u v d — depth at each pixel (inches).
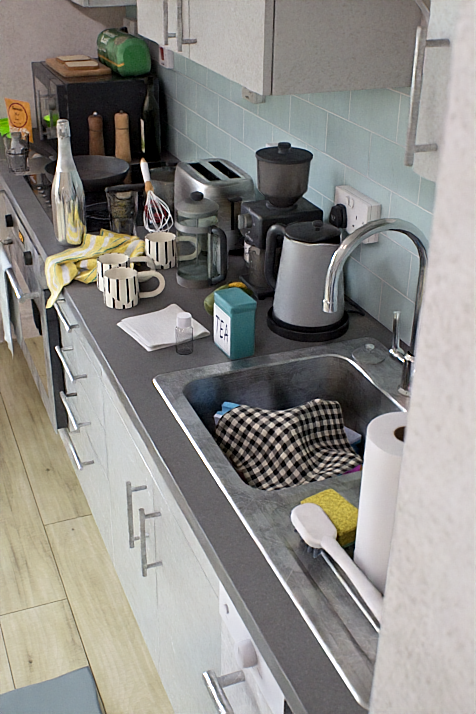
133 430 72.19
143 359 70.31
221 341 71.22
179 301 80.17
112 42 119.20
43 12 129.43
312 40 61.72
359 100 73.76
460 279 22.42
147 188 97.52
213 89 104.79
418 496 26.22
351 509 51.87
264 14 59.66
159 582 72.65
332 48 62.56
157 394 65.53
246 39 63.11
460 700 25.84
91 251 88.10
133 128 120.30
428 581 26.48
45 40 131.32
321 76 63.21
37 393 135.02
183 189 91.06
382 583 47.09
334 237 72.15
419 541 26.60
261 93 62.25
